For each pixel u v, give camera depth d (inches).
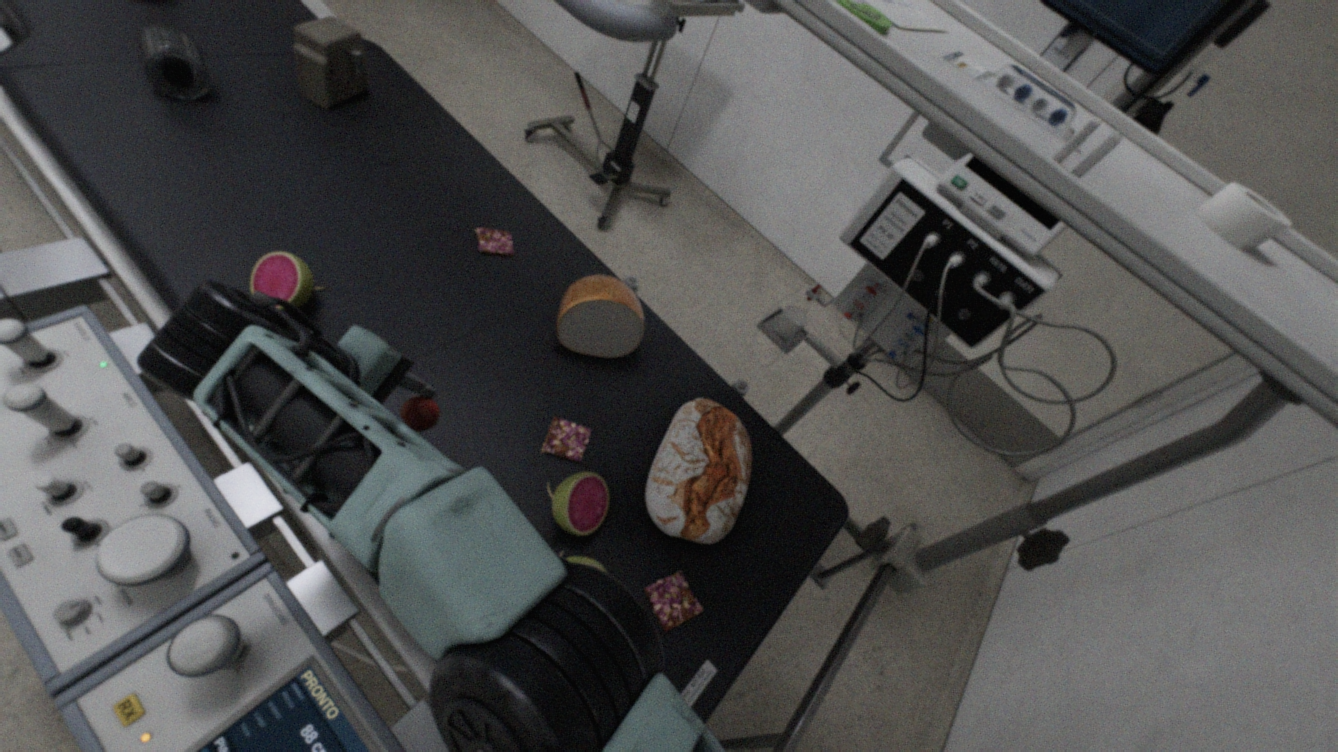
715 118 105.79
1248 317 11.01
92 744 19.62
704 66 102.27
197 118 34.00
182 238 28.90
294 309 16.68
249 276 28.99
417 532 10.92
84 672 20.55
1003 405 95.34
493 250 36.11
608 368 34.13
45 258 28.48
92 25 35.34
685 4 70.99
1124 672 51.16
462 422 28.50
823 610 68.77
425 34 113.51
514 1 125.19
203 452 54.26
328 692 22.35
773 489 33.25
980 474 95.20
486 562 11.34
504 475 27.64
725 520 28.18
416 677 23.66
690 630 26.46
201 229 29.59
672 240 102.66
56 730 40.29
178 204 29.98
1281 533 49.97
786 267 110.59
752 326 96.37
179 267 27.94
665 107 112.01
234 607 22.96
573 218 95.99
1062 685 55.66
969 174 33.54
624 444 31.29
